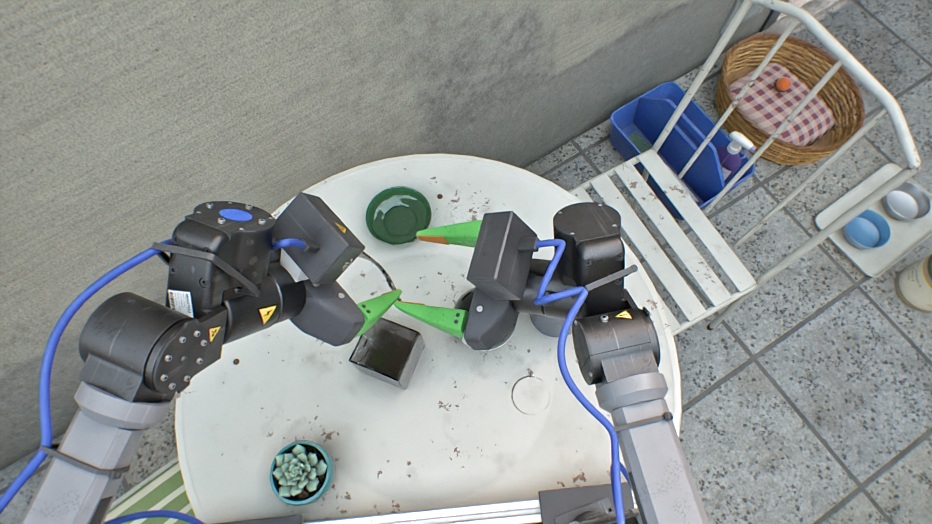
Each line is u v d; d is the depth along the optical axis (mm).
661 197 1789
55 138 854
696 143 1878
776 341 1647
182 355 395
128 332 377
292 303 506
